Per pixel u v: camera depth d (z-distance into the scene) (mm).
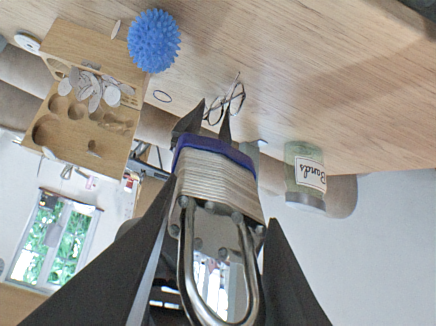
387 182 831
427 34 222
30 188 3423
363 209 875
